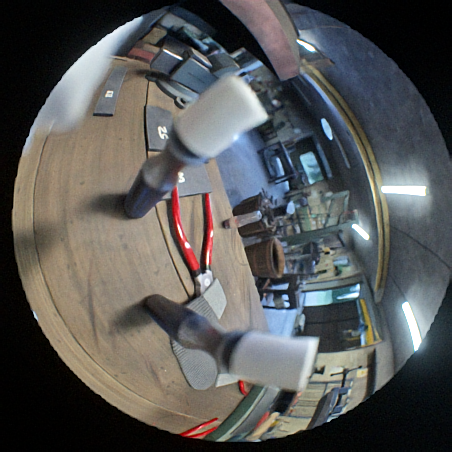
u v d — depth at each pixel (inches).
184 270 6.41
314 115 143.93
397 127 16.78
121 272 3.82
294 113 171.88
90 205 3.20
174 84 6.89
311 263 75.63
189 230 7.40
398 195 36.04
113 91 3.16
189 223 7.52
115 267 3.66
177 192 6.55
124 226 4.44
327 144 159.04
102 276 3.06
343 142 97.06
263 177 138.60
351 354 32.01
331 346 74.90
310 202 196.57
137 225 4.98
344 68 21.83
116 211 4.23
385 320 34.19
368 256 100.51
